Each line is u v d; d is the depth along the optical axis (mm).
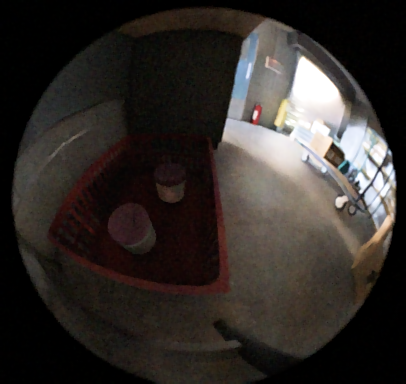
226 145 757
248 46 625
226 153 662
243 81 1233
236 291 210
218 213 151
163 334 117
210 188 247
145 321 131
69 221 125
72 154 218
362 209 288
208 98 417
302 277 223
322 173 950
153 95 389
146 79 315
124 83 281
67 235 195
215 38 155
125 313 130
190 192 398
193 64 282
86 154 294
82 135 239
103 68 113
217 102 431
